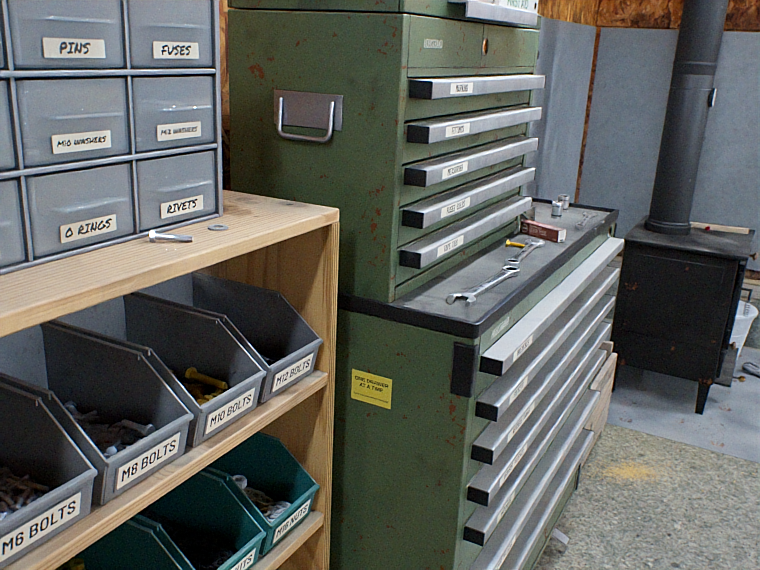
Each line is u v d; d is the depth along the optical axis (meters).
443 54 1.120
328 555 1.194
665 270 2.793
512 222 1.596
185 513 1.087
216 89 0.886
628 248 2.842
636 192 3.748
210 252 0.796
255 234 0.864
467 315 1.088
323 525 1.162
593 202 3.864
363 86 1.044
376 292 1.121
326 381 1.078
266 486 1.183
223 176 1.408
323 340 1.068
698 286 2.751
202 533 1.079
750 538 2.156
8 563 0.663
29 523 0.662
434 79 1.096
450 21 1.120
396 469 1.164
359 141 1.069
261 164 1.164
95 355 0.882
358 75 1.043
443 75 1.135
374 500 1.202
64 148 0.712
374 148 1.060
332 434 1.126
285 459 1.147
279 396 0.999
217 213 0.934
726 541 2.137
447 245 1.194
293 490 1.156
